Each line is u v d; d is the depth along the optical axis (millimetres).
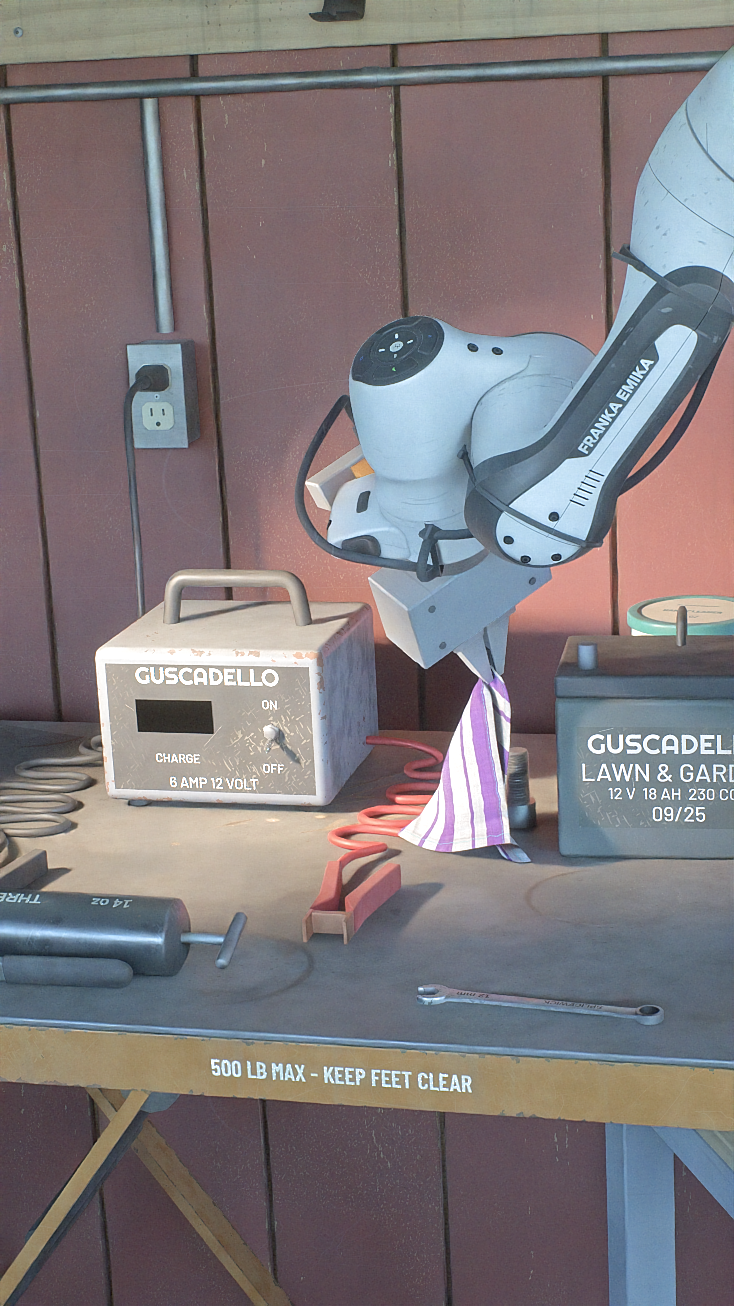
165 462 2306
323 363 2237
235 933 1604
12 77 2238
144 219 2243
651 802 1783
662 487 2187
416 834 1859
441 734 2160
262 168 2200
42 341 2304
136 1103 1608
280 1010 1545
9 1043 1562
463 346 1537
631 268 1418
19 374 2320
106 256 2263
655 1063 1447
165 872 1824
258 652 1914
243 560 2314
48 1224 1654
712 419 2157
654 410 1439
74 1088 2533
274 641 1939
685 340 1407
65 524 2352
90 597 2367
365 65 2149
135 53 2183
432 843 1844
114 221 2251
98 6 2180
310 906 1734
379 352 1545
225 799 1955
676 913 1683
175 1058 1533
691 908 1691
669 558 2204
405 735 2162
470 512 1509
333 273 2210
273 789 1939
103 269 2268
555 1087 1468
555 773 2025
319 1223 2501
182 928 1613
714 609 2012
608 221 2144
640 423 1445
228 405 2273
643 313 1400
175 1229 2550
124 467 2319
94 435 2318
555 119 2119
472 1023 1509
